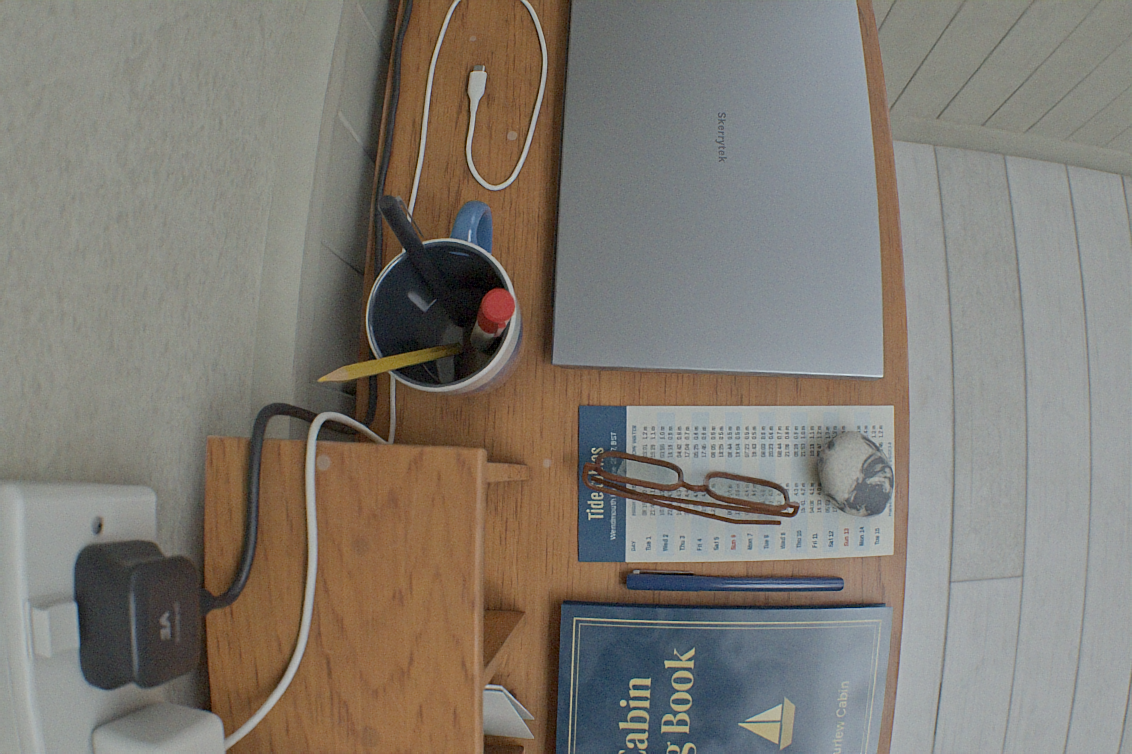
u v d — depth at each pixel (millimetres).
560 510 498
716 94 507
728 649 466
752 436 497
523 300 514
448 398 509
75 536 203
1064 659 1178
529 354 510
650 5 517
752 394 501
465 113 532
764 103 505
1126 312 1247
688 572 487
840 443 470
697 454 497
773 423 498
